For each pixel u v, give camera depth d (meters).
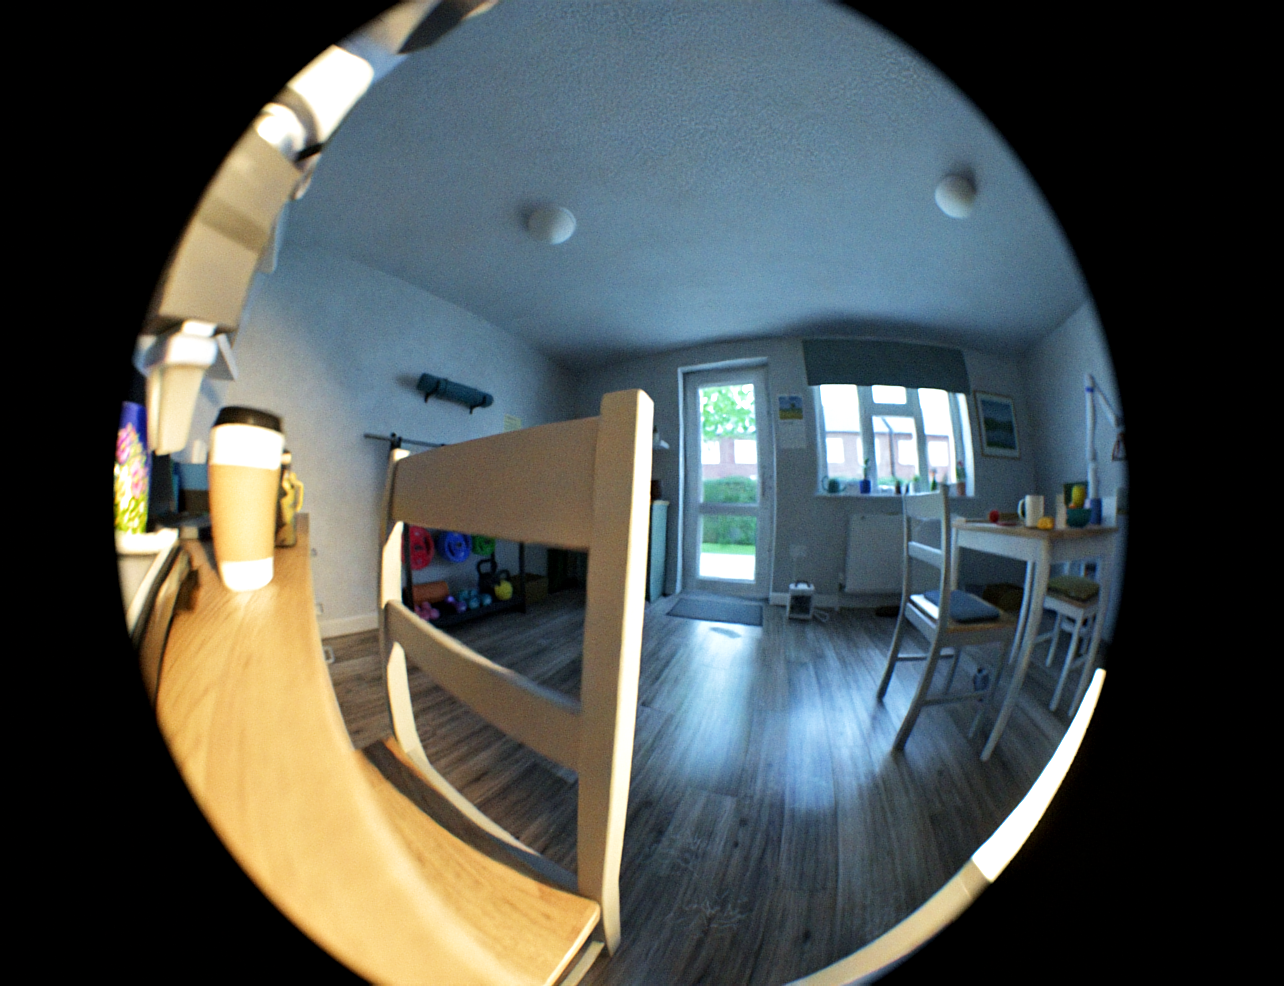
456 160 0.638
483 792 0.531
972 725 0.289
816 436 2.078
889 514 1.657
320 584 1.031
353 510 1.268
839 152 0.455
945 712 0.466
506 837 0.184
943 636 0.453
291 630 0.062
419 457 0.282
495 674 0.191
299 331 0.775
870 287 1.222
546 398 2.875
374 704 0.721
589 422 0.182
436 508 0.248
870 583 1.713
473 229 1.117
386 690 0.274
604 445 0.168
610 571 0.155
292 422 0.857
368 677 0.863
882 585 1.650
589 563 0.162
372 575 1.367
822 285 1.408
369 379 1.296
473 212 0.995
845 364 1.847
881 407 1.873
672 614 2.128
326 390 1.035
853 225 0.825
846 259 1.092
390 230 0.886
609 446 0.166
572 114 0.541
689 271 1.593
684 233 1.263
